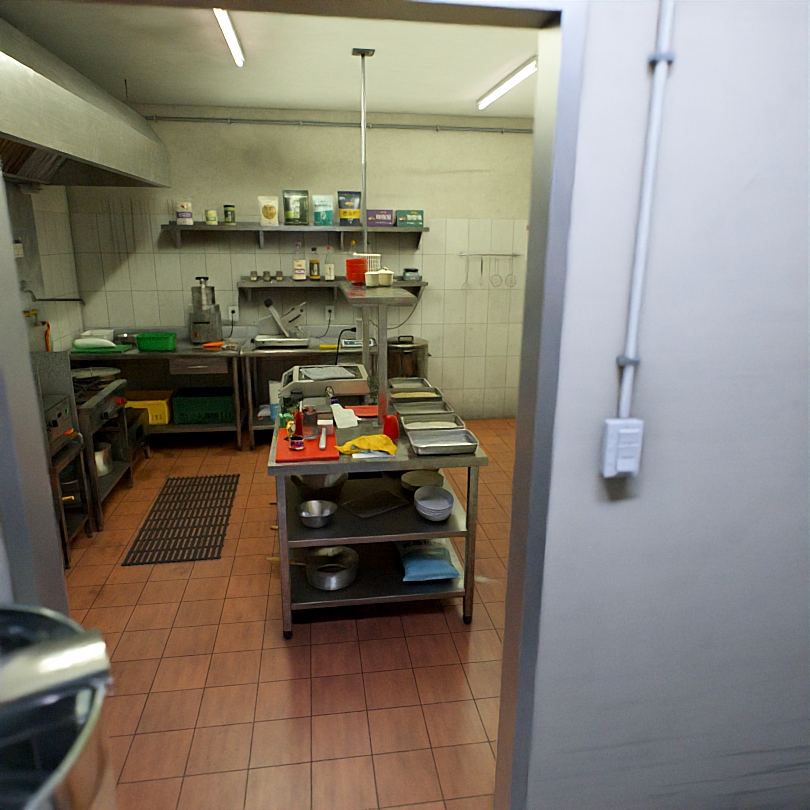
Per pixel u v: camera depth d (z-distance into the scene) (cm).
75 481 356.7
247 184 493.5
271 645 258.4
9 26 224.0
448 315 546.3
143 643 258.9
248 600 289.8
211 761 201.5
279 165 493.3
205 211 474.0
